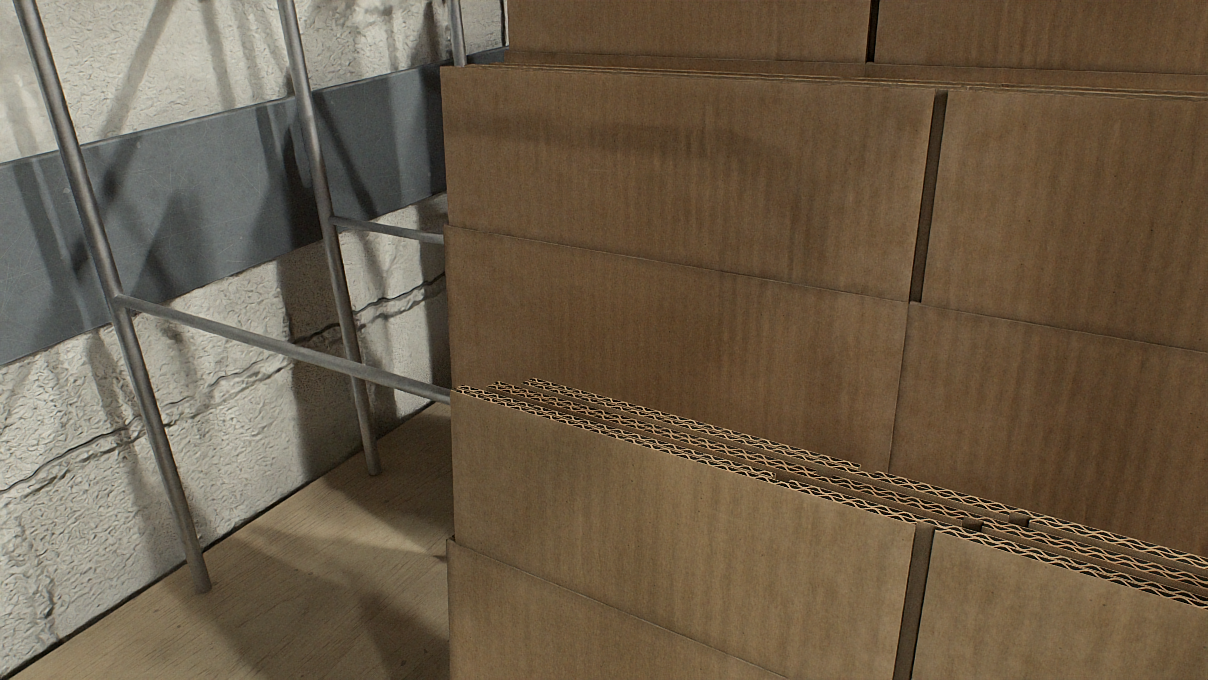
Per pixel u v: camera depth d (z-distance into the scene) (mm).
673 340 515
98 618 688
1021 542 275
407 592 669
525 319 572
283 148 716
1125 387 392
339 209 776
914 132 410
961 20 547
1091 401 401
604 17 679
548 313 560
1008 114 386
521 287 566
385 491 790
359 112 774
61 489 645
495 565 395
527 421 362
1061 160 380
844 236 442
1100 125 369
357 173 785
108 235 612
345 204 780
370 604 659
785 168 449
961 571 279
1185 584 253
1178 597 249
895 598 293
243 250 703
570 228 532
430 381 959
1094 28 511
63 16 587
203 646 630
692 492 327
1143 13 496
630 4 664
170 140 636
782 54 614
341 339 842
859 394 461
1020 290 404
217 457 751
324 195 705
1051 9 520
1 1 556
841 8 583
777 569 315
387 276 876
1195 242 363
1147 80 505
